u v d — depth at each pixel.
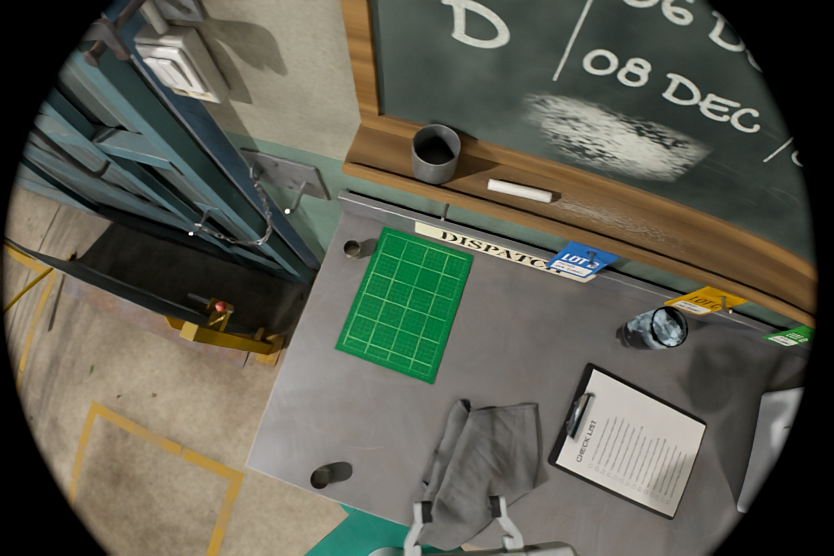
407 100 0.443
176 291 1.681
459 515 0.647
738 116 0.296
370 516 0.799
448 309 0.770
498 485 0.663
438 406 0.719
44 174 1.302
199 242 1.616
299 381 0.731
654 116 0.341
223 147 0.771
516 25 0.304
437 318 0.765
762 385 0.725
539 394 0.726
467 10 0.305
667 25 0.250
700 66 0.270
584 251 0.594
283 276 1.589
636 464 0.681
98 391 1.543
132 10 0.354
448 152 0.496
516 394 0.726
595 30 0.281
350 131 0.580
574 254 0.615
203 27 0.436
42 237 1.761
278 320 1.647
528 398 0.724
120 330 1.625
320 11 0.373
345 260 0.802
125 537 1.362
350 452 0.694
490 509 0.298
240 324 1.641
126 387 1.553
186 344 1.611
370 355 0.743
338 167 0.706
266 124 0.632
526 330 0.762
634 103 0.336
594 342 0.755
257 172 0.828
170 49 0.435
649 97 0.323
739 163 0.347
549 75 0.343
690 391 0.725
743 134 0.311
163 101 0.575
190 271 1.709
